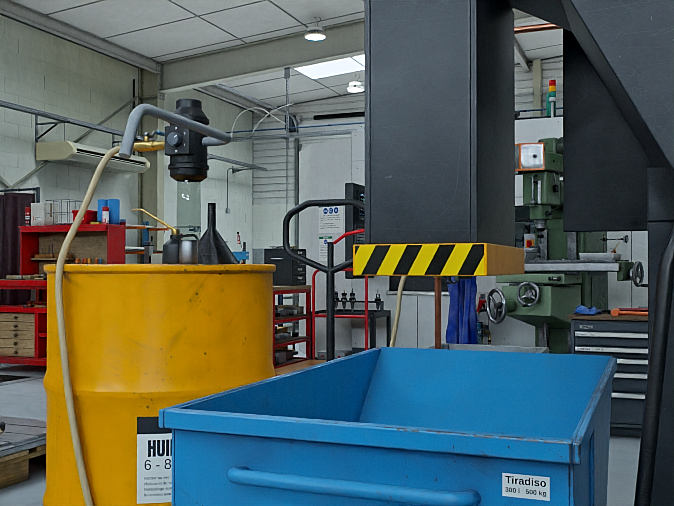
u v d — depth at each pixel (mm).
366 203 1516
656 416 1203
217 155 15839
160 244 13316
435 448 1210
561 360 2267
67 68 11800
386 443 1239
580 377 2206
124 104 13066
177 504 1411
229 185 16279
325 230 7606
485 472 1206
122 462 1760
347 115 16251
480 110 1469
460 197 1448
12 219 8637
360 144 7347
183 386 1777
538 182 5533
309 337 7056
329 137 16530
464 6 1449
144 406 1761
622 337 4676
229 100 15434
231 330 1850
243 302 1880
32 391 6449
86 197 1880
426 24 1476
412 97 1484
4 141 10652
